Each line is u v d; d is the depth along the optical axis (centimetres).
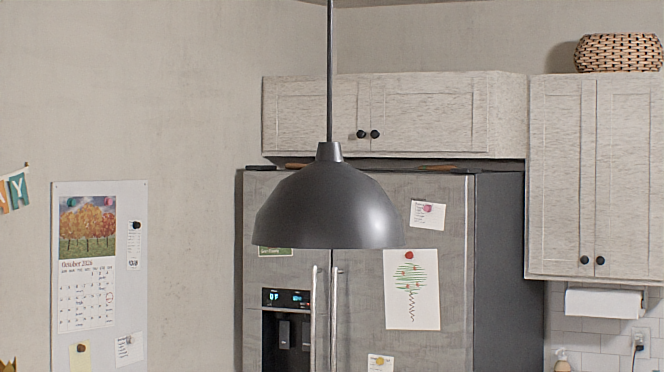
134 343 449.0
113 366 439.5
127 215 444.7
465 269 453.5
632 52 478.8
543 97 489.9
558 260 488.1
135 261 448.7
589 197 481.9
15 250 399.9
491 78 470.9
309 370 495.7
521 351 499.1
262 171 493.2
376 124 491.4
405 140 485.7
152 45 457.0
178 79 470.4
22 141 401.8
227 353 500.3
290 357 499.7
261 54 517.5
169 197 467.0
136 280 449.5
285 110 511.5
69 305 419.8
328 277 479.8
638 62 479.1
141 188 451.1
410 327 463.9
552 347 523.0
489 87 471.3
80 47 424.3
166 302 466.5
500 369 481.3
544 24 523.3
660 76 470.5
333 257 478.7
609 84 477.6
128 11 445.2
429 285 460.0
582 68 490.6
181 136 472.6
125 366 445.1
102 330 434.3
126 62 444.8
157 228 461.2
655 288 502.5
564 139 487.0
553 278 491.3
